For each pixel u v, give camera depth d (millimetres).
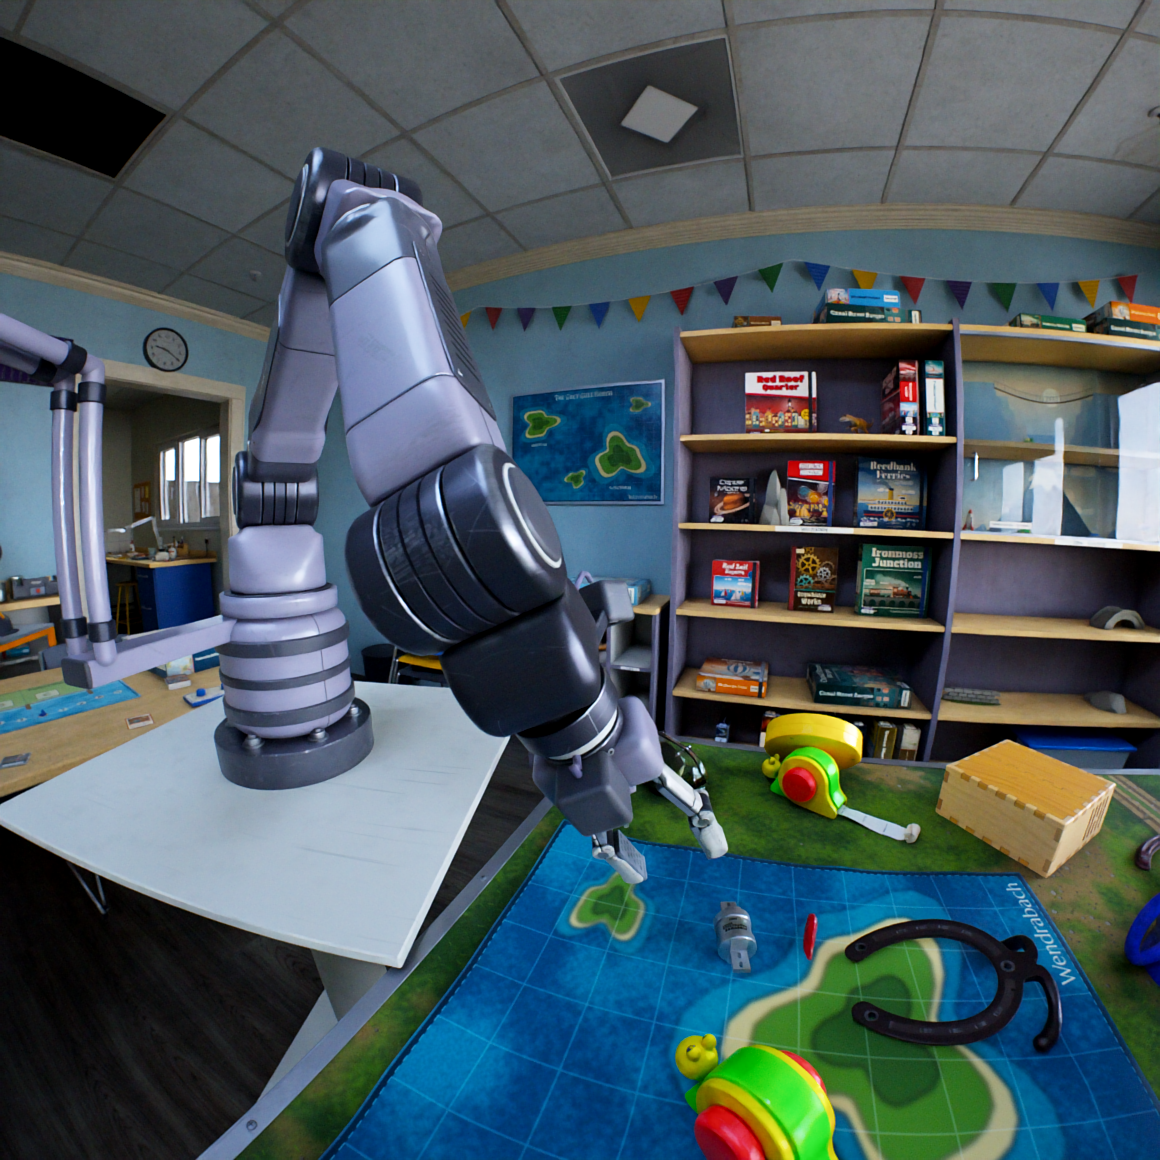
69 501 270
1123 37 514
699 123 1322
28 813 295
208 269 1994
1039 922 256
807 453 1950
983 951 224
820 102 1145
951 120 1076
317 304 282
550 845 418
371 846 373
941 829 405
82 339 1791
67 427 261
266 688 443
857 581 1783
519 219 1955
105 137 937
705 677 1906
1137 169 937
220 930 1003
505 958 284
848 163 1418
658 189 1724
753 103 1199
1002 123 1012
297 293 268
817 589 1811
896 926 275
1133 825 334
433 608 134
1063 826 298
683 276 2056
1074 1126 108
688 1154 152
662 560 2256
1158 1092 100
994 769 406
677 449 1813
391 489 152
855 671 1860
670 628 1901
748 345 1803
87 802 342
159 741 497
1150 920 173
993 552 1698
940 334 1449
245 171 1353
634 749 178
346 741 497
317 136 1263
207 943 946
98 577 272
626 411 2222
